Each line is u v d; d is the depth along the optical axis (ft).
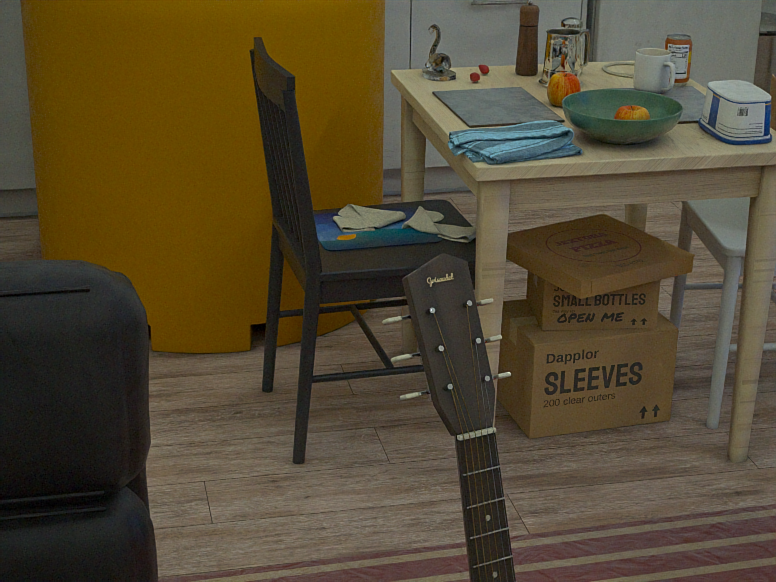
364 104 12.472
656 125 9.598
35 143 12.648
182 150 11.716
